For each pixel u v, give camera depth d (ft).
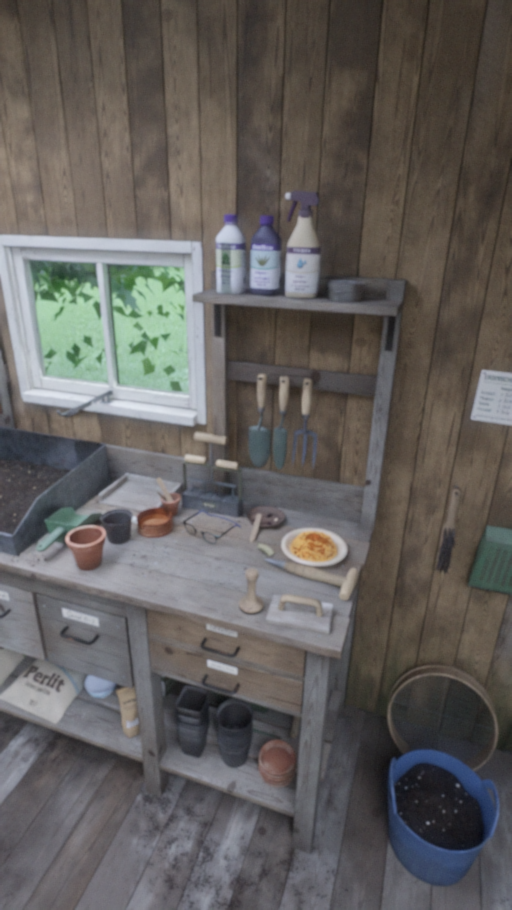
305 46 4.399
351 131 4.525
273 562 5.058
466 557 5.695
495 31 3.968
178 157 5.081
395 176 4.546
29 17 5.038
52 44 5.064
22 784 6.064
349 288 4.542
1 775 6.157
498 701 6.273
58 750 6.455
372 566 6.129
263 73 4.575
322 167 4.705
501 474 5.228
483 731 6.516
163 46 4.753
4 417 6.882
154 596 4.705
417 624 6.232
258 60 4.550
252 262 4.815
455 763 5.648
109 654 5.302
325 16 4.276
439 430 5.263
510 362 4.811
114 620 5.077
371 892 5.148
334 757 6.429
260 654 4.592
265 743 5.706
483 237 4.504
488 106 4.153
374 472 5.462
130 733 6.010
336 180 4.708
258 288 4.872
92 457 6.169
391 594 6.191
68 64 5.086
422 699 6.638
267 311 5.375
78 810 5.811
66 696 6.382
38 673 6.569
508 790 6.089
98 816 5.757
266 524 5.807
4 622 5.685
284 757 5.617
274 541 5.530
